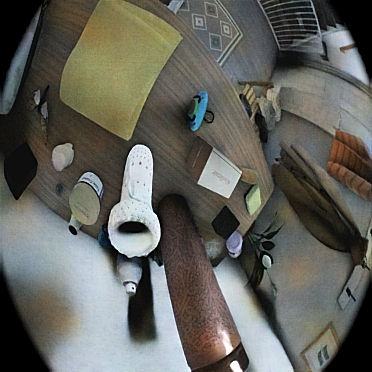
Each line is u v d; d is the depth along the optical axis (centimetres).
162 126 18.2
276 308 39.1
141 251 14.8
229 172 19.0
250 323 32.3
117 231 13.1
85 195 12.7
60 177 13.5
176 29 11.9
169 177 22.5
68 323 5.4
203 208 29.3
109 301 15.4
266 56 87.9
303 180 43.2
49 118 8.6
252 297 48.9
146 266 29.2
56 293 6.7
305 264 35.6
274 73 96.8
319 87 43.0
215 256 44.6
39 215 10.2
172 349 15.3
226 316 9.2
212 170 17.6
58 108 9.2
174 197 23.4
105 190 18.8
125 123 12.5
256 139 26.2
